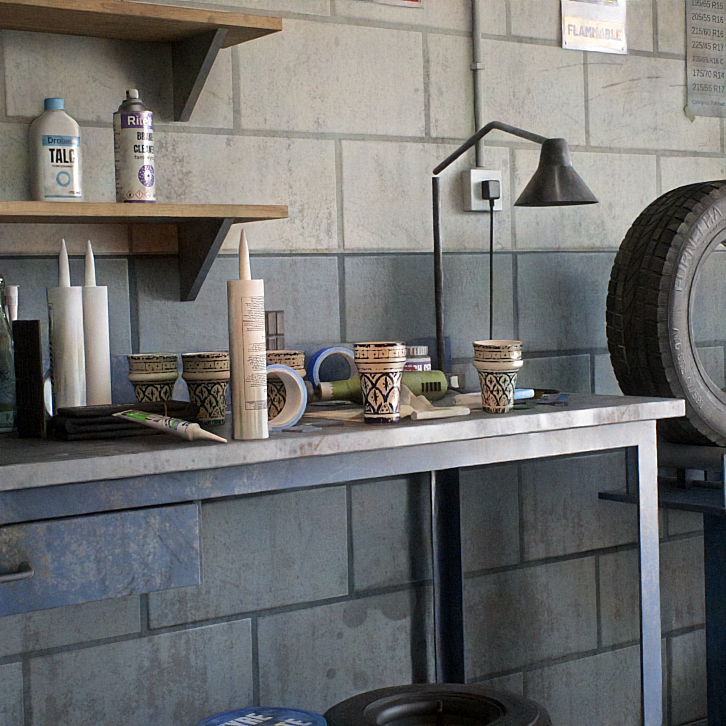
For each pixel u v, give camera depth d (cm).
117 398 245.8
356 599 279.8
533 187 228.0
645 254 273.3
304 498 271.9
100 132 245.8
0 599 172.5
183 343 256.1
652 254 271.5
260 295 192.5
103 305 213.8
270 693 268.2
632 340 272.7
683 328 270.4
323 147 273.2
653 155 327.0
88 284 214.2
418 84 286.5
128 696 250.8
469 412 219.5
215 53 243.3
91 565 179.5
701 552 339.0
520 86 302.5
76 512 179.2
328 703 276.1
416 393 243.5
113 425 200.0
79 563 178.5
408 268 285.8
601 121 316.8
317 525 273.8
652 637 241.6
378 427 204.2
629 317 272.7
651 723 241.8
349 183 276.7
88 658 246.2
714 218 274.7
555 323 309.6
